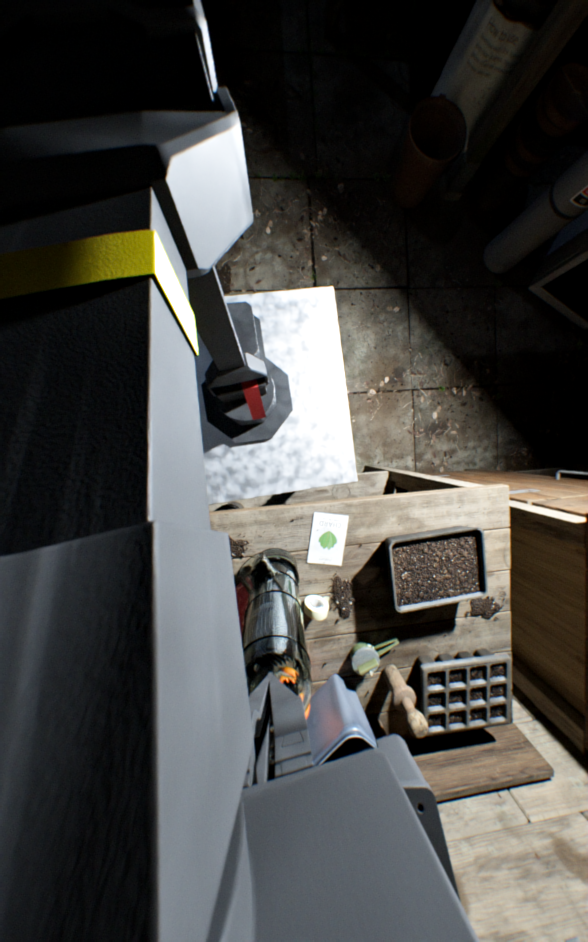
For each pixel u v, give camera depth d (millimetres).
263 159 1225
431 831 90
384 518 548
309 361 532
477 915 384
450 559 524
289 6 1196
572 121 1026
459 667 529
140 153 59
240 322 463
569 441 1470
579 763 548
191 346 64
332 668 558
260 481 538
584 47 1341
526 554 682
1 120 74
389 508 548
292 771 108
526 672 688
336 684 527
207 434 522
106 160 59
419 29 1254
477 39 934
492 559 578
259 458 535
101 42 82
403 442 1376
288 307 522
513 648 744
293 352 528
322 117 1239
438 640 579
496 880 413
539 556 647
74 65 79
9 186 58
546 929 370
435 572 523
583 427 1471
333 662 558
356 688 566
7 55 79
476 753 556
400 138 1278
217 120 70
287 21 1200
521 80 899
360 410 1343
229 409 443
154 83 79
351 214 1279
